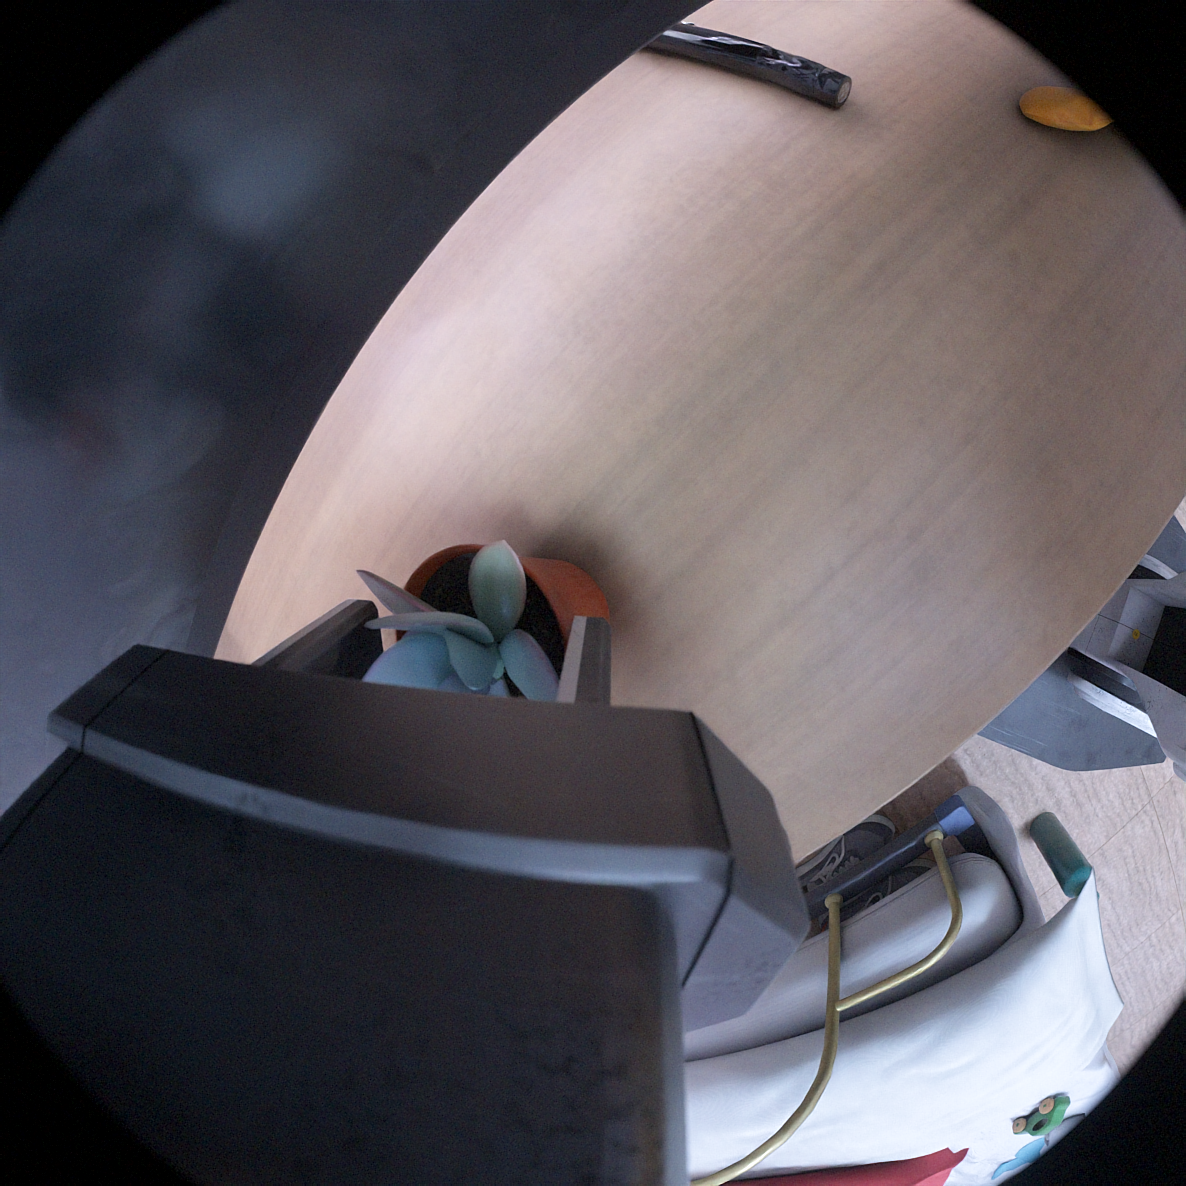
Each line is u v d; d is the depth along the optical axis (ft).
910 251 0.373
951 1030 1.010
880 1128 1.008
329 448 0.678
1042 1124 0.931
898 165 0.349
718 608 0.510
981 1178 1.087
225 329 0.263
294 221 0.235
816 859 2.839
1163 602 1.009
